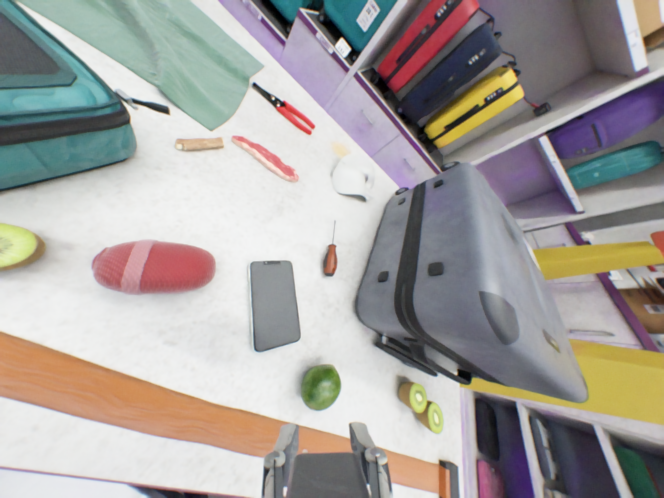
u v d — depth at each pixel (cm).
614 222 155.5
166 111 20.3
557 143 115.0
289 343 25.7
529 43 108.2
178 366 19.5
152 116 26.8
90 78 16.7
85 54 24.7
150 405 17.1
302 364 26.7
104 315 17.9
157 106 19.8
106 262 15.9
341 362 30.2
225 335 22.7
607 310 99.9
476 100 110.9
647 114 95.4
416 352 29.3
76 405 15.1
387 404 32.5
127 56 27.6
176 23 33.9
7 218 16.6
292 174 37.2
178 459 17.4
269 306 26.0
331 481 5.1
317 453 6.2
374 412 30.5
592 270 92.4
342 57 114.6
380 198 56.3
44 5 23.8
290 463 10.3
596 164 118.8
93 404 15.4
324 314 31.5
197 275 19.1
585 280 113.6
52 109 14.6
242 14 113.5
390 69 113.4
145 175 23.8
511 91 103.3
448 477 32.8
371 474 8.8
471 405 115.0
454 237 27.9
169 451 17.3
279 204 34.2
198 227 25.2
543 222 149.7
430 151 142.6
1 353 14.1
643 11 75.0
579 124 106.3
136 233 21.3
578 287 113.6
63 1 25.3
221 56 36.6
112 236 20.1
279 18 121.4
